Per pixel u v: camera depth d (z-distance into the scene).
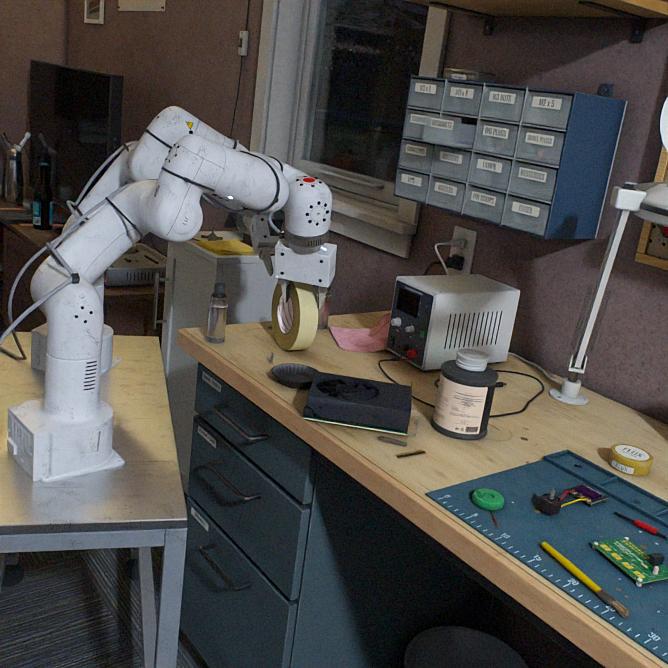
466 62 1.690
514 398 1.388
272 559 1.352
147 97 3.004
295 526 1.284
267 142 2.353
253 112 2.369
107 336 1.524
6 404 1.349
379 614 1.472
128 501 1.104
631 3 1.221
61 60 3.680
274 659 1.373
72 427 1.136
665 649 0.765
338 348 1.526
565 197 1.369
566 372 1.542
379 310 1.988
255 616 1.416
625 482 1.105
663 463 1.201
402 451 1.121
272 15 2.247
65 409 1.143
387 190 2.058
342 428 1.170
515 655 1.455
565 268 1.525
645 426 1.341
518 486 1.057
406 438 1.165
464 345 1.484
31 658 1.649
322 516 1.293
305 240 1.311
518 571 0.867
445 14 1.707
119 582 1.926
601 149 1.388
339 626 1.411
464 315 1.461
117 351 1.662
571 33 1.474
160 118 1.443
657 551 0.941
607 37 1.414
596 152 1.382
